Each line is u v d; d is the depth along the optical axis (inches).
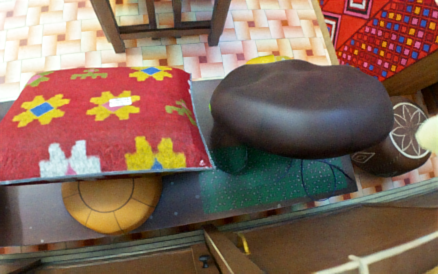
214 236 31.26
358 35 44.81
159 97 25.92
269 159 35.01
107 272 29.32
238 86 26.84
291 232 32.64
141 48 49.51
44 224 29.13
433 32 30.43
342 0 47.31
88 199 25.78
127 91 26.21
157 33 45.35
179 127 23.27
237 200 33.06
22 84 44.43
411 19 33.45
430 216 25.19
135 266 30.87
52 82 26.55
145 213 27.41
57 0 49.65
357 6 43.65
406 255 12.24
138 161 21.78
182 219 31.60
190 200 32.29
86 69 29.33
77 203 25.73
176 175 32.82
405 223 25.19
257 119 21.72
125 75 28.69
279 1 56.97
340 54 50.70
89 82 27.02
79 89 25.86
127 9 51.16
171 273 26.34
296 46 54.44
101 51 48.13
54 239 28.89
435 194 41.47
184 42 50.98
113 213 25.90
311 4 58.14
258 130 21.79
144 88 26.89
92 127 21.64
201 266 26.45
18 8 48.05
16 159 19.60
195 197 32.47
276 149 21.80
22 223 28.74
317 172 35.50
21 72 44.95
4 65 44.79
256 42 53.29
